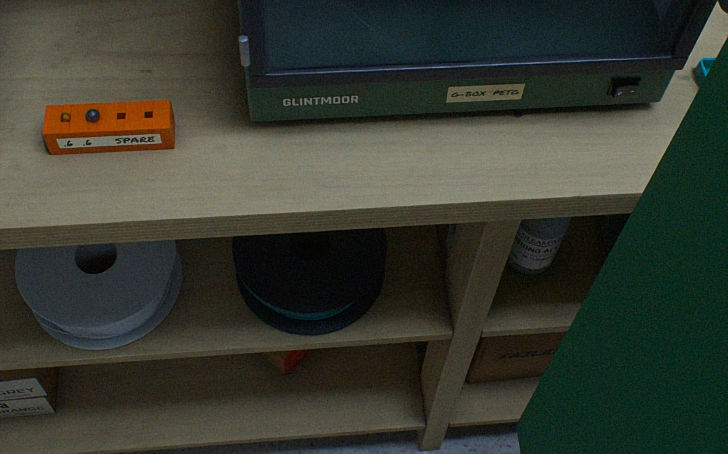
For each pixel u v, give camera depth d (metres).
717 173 0.373
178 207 0.797
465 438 1.619
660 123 0.869
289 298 1.124
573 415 0.588
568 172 0.834
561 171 0.834
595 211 0.846
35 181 0.805
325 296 1.128
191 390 1.500
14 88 0.859
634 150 0.851
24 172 0.809
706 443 0.392
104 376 1.506
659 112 0.876
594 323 0.538
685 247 0.407
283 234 1.172
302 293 1.129
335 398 1.503
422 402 1.505
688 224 0.403
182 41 0.899
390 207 0.808
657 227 0.438
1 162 0.814
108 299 1.113
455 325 1.164
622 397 0.495
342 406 1.496
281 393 1.503
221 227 0.809
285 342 1.164
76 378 1.502
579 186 0.826
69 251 1.146
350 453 1.596
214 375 1.515
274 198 0.806
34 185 0.803
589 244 1.261
